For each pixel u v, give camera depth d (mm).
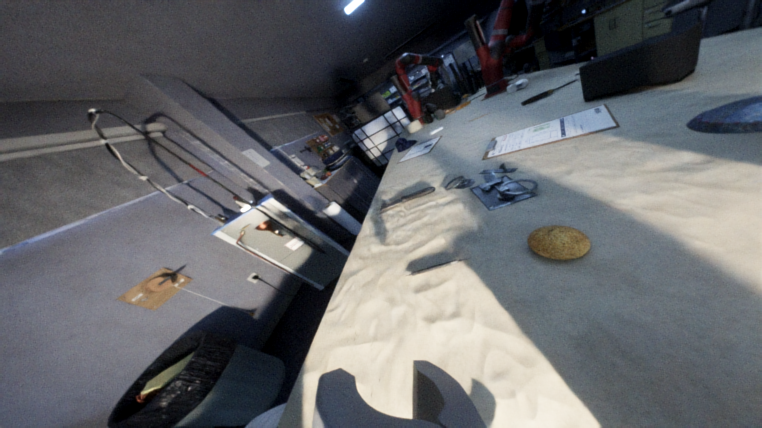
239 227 1373
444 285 355
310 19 1883
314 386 314
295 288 2003
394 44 4044
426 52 5029
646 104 520
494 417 200
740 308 184
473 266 359
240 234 1318
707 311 191
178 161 1681
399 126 3189
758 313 177
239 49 1747
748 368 158
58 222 1075
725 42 590
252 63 2044
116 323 1098
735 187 266
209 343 1036
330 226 2387
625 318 214
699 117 376
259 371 1141
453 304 318
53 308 979
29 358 881
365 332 352
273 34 1802
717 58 540
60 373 918
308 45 2301
